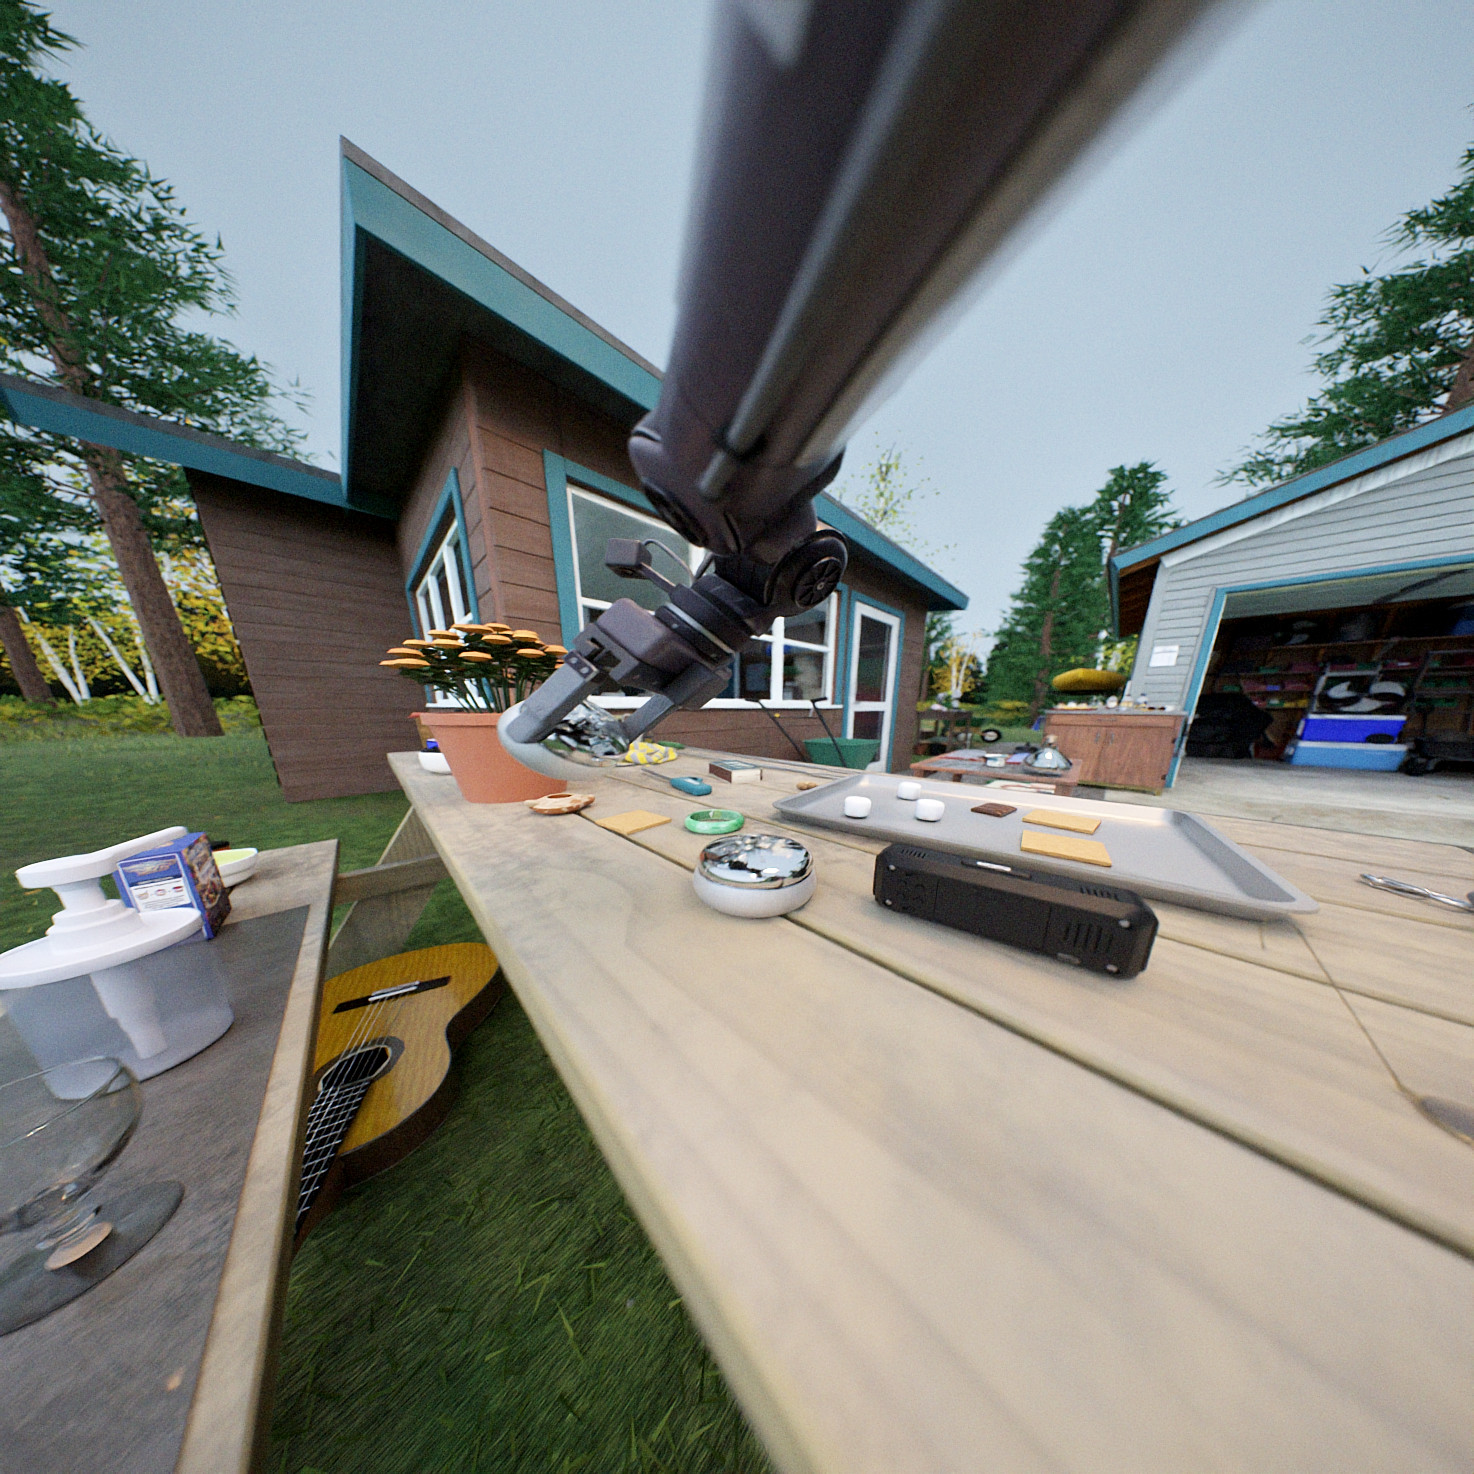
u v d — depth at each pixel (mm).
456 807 519
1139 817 461
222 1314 232
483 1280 465
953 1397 77
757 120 50
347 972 857
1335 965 206
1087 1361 81
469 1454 357
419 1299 450
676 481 146
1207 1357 81
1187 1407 76
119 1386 207
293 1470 349
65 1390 205
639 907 263
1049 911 198
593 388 1329
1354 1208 106
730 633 229
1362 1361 81
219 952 569
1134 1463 70
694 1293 100
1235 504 2740
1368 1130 125
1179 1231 101
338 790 2898
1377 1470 69
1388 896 281
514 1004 895
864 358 75
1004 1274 93
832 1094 136
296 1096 362
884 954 214
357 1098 598
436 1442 363
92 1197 286
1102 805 483
